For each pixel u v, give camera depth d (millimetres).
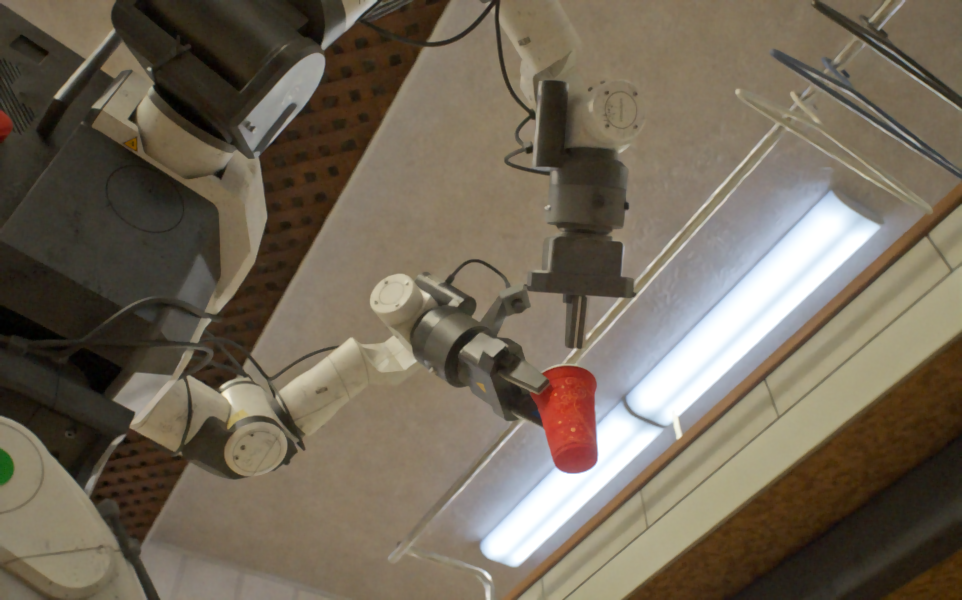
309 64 745
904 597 585
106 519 567
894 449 486
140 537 4005
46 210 649
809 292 3199
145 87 788
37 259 627
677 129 2842
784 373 1660
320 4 759
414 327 1113
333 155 2693
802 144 2879
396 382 1169
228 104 704
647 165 2930
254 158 791
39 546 517
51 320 626
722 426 1762
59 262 637
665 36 2636
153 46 705
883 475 501
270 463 1087
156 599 550
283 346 3469
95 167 695
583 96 927
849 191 2999
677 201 3024
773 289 3173
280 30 730
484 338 1043
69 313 633
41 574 509
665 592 580
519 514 4099
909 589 579
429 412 3722
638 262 3198
